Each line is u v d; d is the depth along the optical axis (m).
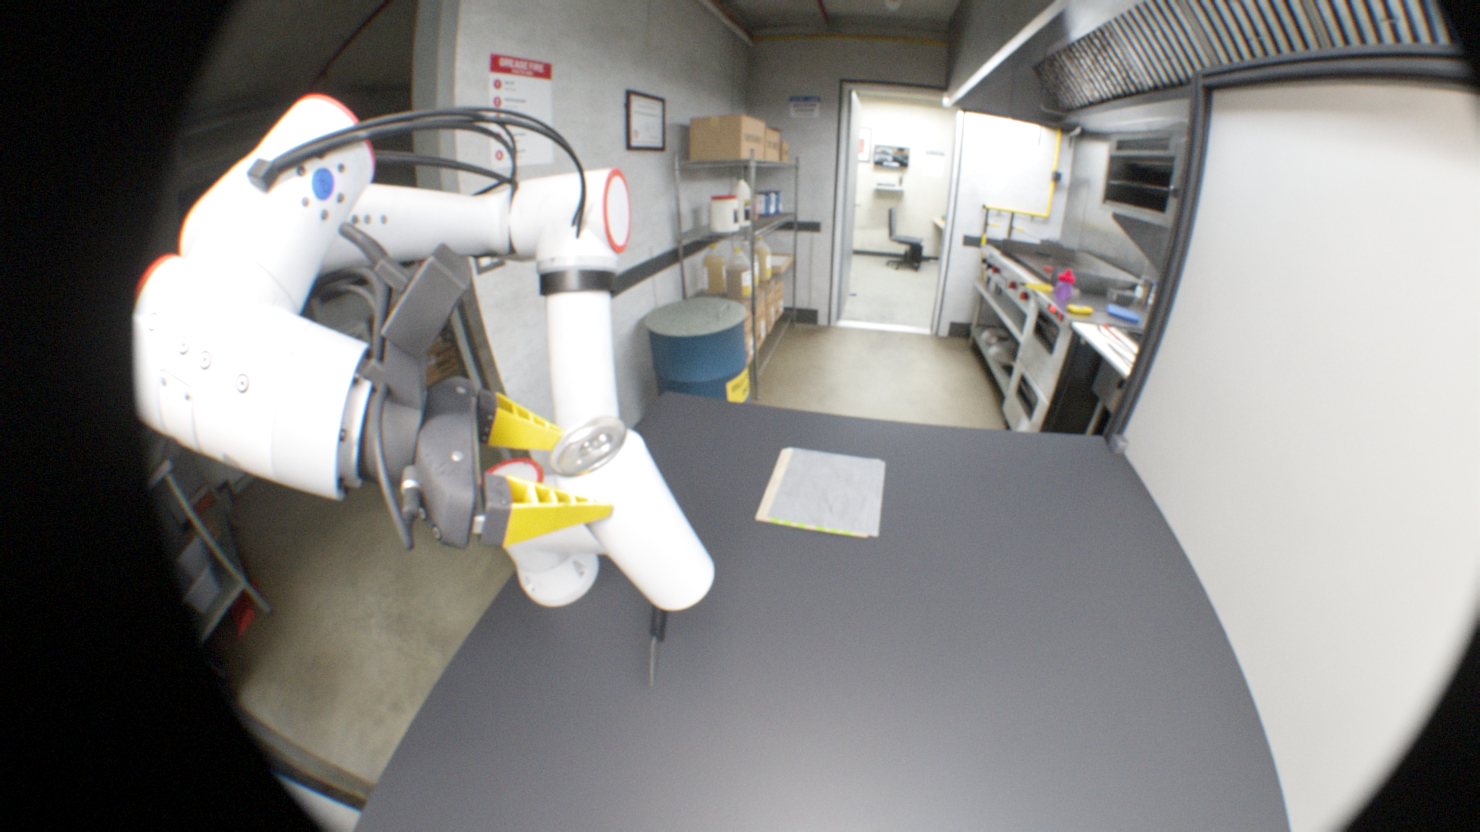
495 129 0.776
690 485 0.752
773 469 0.817
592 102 1.168
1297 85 0.272
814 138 2.890
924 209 5.992
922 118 5.360
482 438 0.183
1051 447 0.906
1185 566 0.531
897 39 2.433
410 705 0.479
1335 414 0.276
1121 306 1.648
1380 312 0.198
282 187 0.054
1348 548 0.197
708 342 1.633
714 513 0.693
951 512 0.722
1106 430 0.925
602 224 0.417
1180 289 0.699
